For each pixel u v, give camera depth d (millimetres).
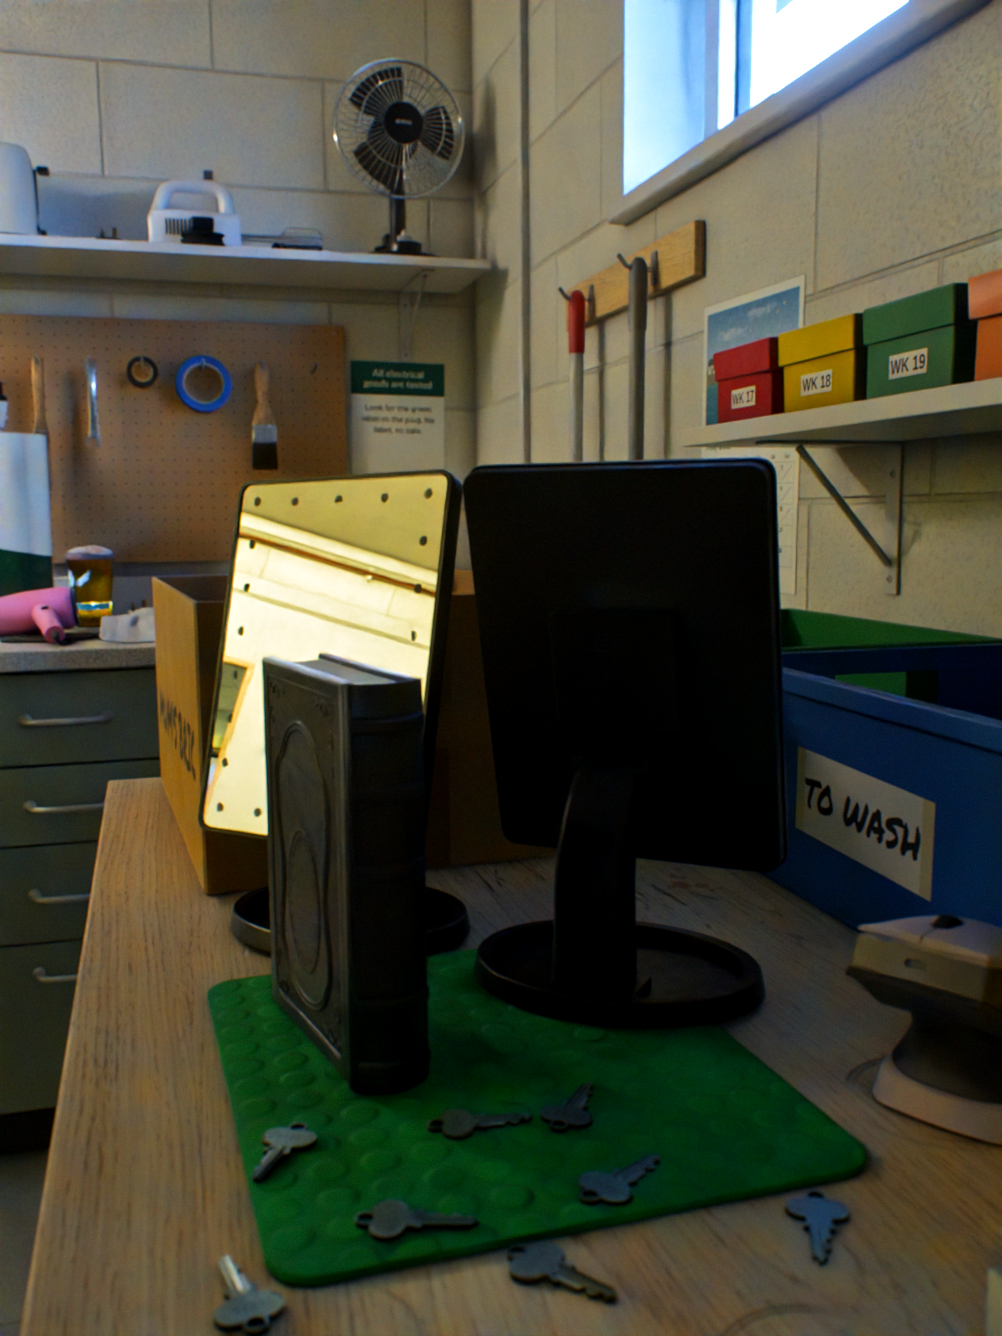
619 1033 593
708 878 855
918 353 921
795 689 791
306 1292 405
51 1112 2182
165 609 1022
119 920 778
